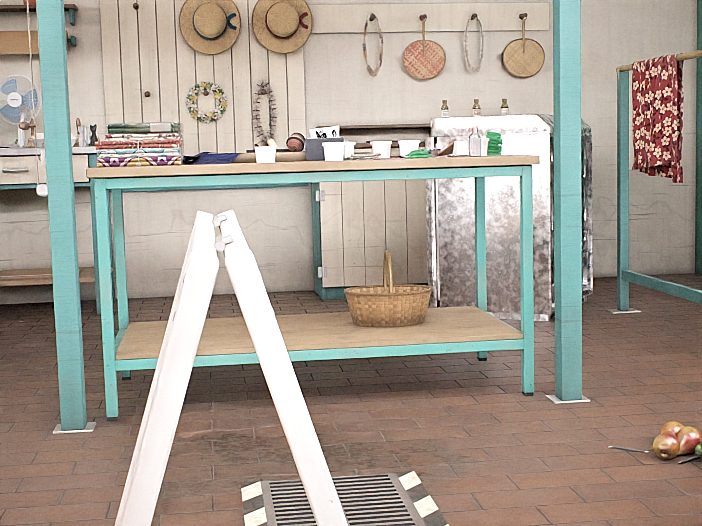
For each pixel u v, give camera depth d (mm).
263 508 2527
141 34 6047
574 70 3351
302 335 3619
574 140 3375
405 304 3717
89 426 3306
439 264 5227
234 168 3337
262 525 2413
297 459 810
